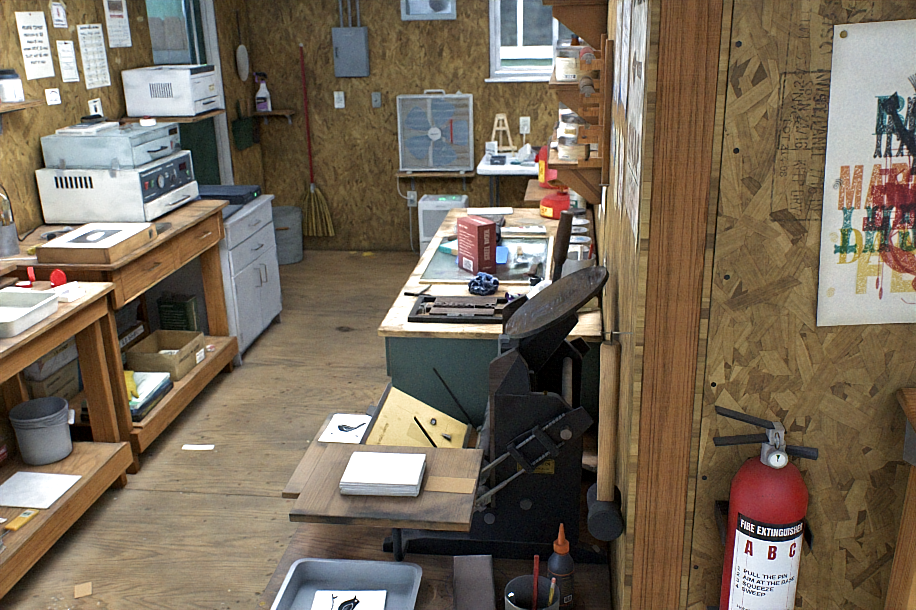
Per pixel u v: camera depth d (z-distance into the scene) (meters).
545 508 1.759
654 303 1.210
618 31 1.855
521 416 1.696
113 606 2.638
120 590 2.711
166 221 3.695
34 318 2.661
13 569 2.583
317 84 6.075
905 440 1.217
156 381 3.578
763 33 1.075
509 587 1.556
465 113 5.856
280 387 4.140
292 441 3.619
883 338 1.185
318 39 5.970
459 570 1.680
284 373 4.298
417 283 2.719
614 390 1.314
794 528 1.182
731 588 1.246
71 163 3.592
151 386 3.531
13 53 3.489
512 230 3.257
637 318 1.222
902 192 1.116
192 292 4.298
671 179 1.150
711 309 1.202
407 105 6.043
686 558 1.342
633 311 1.286
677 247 1.179
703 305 1.204
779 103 1.101
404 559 1.818
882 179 1.113
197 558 2.860
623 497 1.428
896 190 1.116
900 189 1.115
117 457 3.169
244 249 4.379
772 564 1.196
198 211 3.866
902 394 1.187
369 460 1.607
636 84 1.295
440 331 2.313
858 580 1.315
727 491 1.293
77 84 3.943
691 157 1.137
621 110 1.707
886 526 1.279
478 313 2.395
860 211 1.129
